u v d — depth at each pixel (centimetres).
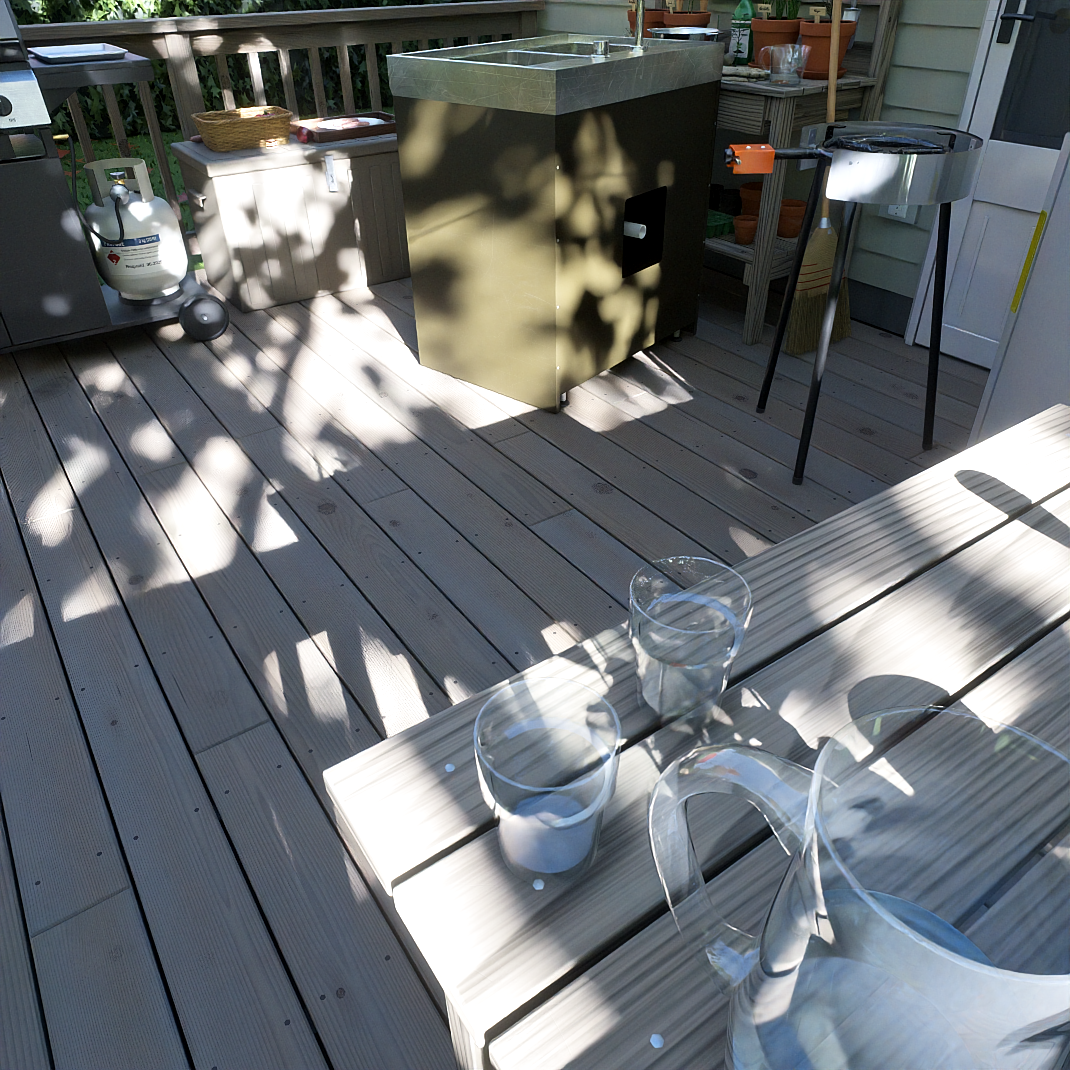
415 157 239.9
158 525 205.7
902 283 291.1
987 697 58.5
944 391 260.9
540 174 214.3
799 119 265.5
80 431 246.6
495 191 226.5
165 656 167.3
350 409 256.1
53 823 135.5
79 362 288.3
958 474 83.0
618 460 228.6
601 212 231.9
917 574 71.3
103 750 147.8
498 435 241.2
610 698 58.9
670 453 231.4
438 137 230.9
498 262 237.5
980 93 244.9
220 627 176.3
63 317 273.2
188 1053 111.1
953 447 232.0
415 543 198.0
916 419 245.9
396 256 350.0
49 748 148.3
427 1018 110.1
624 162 231.8
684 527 201.9
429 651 167.5
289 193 313.0
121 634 172.9
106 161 288.7
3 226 252.6
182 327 295.1
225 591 184.1
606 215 234.2
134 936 119.7
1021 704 58.0
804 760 54.2
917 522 76.3
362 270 343.7
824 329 197.6
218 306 298.3
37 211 255.7
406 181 246.6
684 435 239.8
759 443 235.3
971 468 83.9
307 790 140.2
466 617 177.2
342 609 178.5
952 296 273.7
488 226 233.8
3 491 219.6
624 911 45.9
